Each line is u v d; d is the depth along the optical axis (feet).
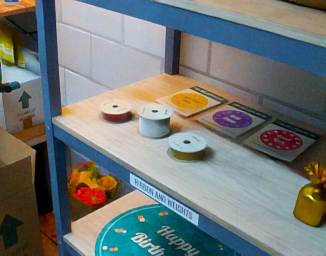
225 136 3.749
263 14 2.261
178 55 4.844
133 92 4.461
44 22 3.554
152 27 5.101
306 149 3.596
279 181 3.199
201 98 4.346
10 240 5.825
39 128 7.063
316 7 2.418
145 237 4.576
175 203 3.101
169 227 4.721
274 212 2.888
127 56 5.562
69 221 4.541
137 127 3.821
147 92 4.473
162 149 3.532
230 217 2.833
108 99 4.300
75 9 6.013
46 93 3.860
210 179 3.195
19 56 7.106
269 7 2.407
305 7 2.457
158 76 4.852
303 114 4.085
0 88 5.637
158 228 4.703
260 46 2.240
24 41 7.261
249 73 4.366
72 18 6.123
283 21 2.158
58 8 6.286
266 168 3.343
